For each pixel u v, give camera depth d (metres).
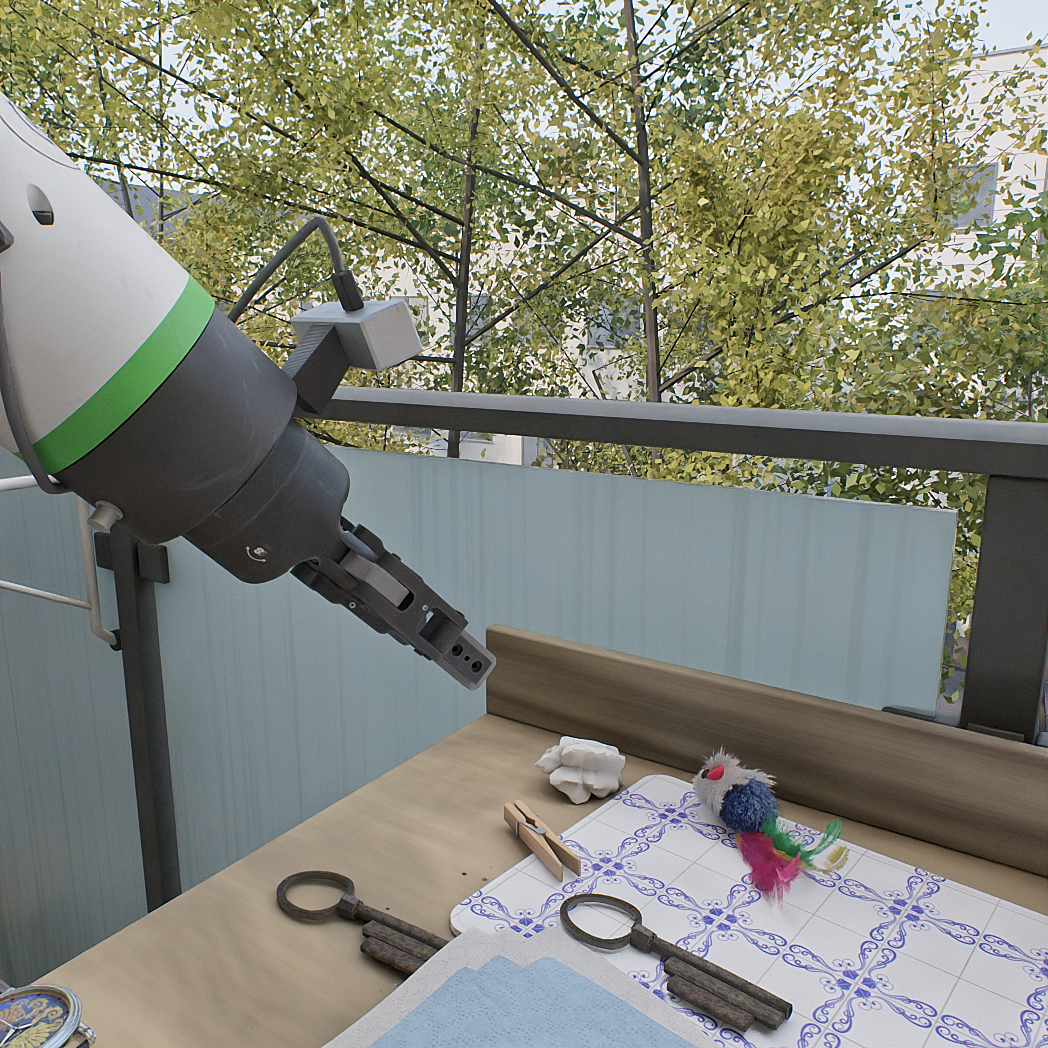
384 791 0.577
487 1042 0.352
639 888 0.470
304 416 0.812
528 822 0.519
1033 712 0.521
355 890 0.476
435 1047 0.350
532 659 0.659
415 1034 0.358
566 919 0.437
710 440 0.597
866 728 0.528
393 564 0.396
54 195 0.319
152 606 1.052
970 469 0.512
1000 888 0.478
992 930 0.438
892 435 0.532
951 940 0.431
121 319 0.331
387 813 0.551
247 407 0.368
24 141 0.317
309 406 0.423
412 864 0.499
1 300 0.305
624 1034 0.360
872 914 0.450
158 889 1.118
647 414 0.623
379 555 0.439
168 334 0.344
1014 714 0.527
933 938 0.432
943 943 0.429
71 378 0.327
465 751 0.631
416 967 0.410
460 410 0.710
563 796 0.571
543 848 0.487
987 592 0.523
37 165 0.318
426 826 0.537
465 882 0.483
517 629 0.676
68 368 0.325
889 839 0.524
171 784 1.105
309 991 0.403
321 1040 0.376
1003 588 0.518
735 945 0.427
